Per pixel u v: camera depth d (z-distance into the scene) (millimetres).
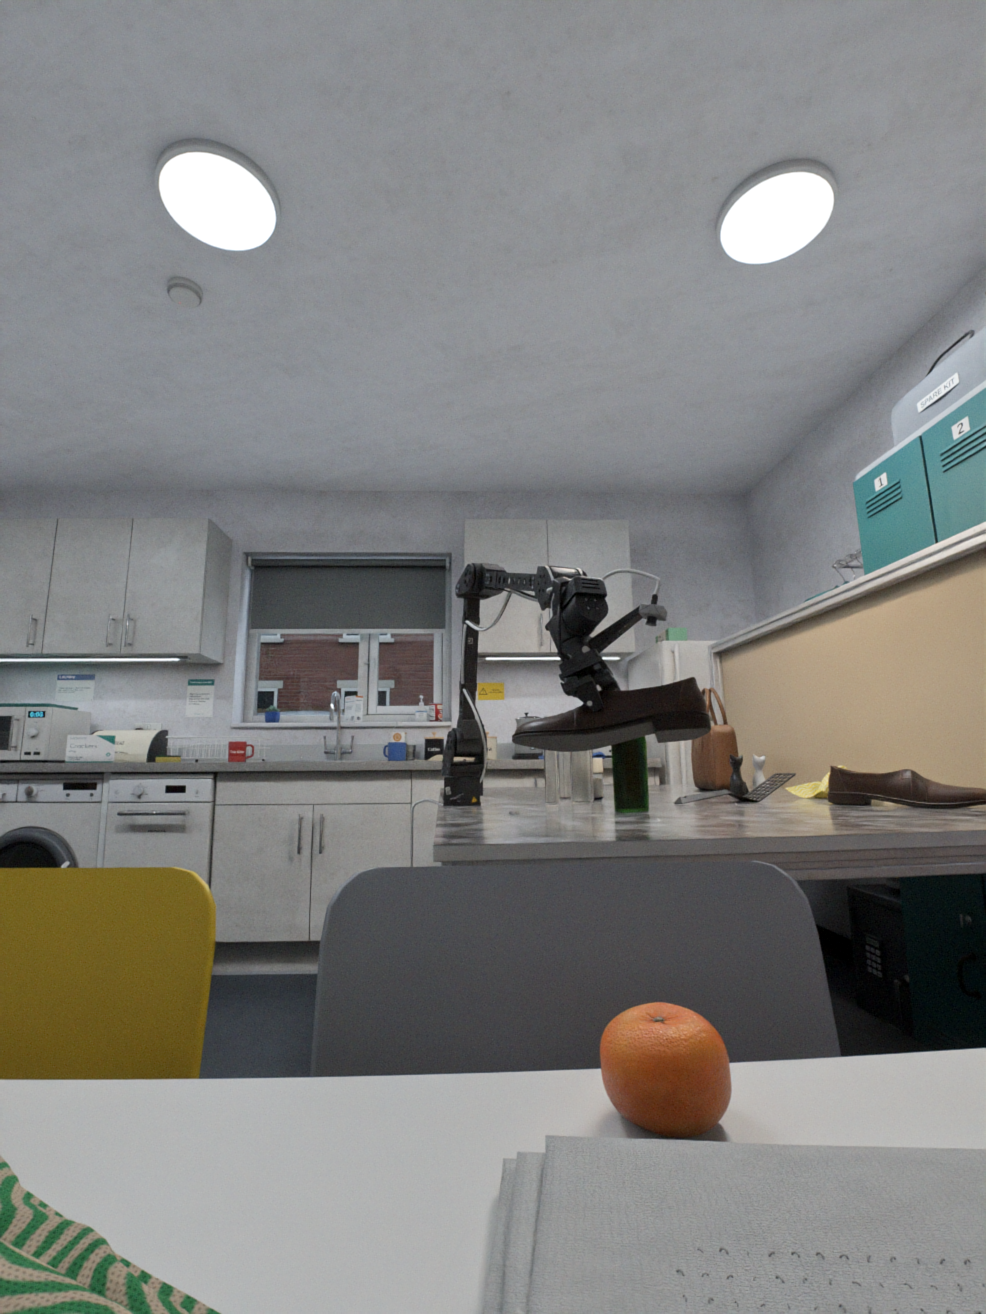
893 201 1681
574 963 456
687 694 865
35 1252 193
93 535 3070
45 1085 319
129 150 1518
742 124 1475
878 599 1605
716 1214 196
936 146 1519
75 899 470
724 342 2282
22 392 2523
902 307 2093
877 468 1786
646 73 1361
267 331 2200
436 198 1679
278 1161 259
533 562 3142
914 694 1478
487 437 2956
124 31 1256
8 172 1562
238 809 2620
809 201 1623
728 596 3505
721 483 3469
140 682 3281
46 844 2526
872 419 2471
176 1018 443
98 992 446
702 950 461
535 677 3377
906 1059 338
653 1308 161
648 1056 271
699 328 2207
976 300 1944
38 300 2016
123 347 2265
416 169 1592
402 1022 439
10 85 1351
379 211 1717
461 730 1433
